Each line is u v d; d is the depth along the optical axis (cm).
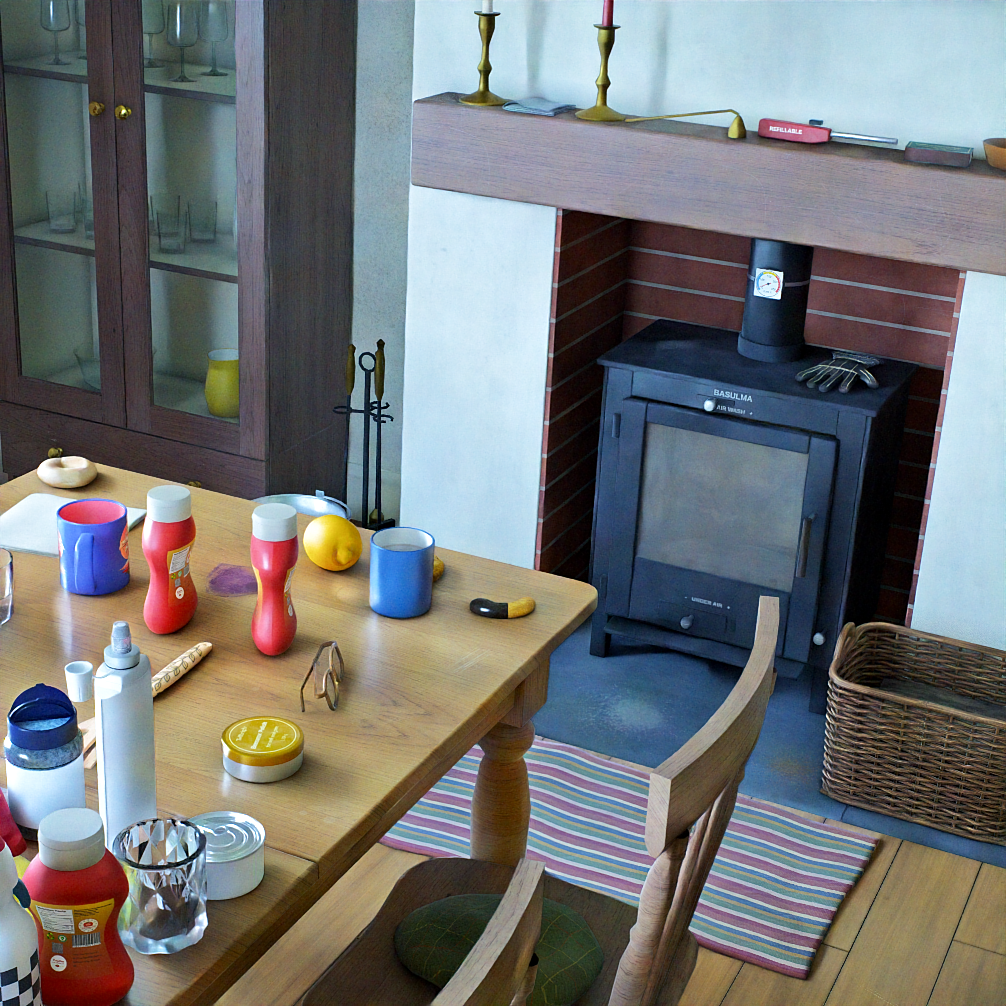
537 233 346.8
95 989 144.6
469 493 374.5
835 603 343.8
